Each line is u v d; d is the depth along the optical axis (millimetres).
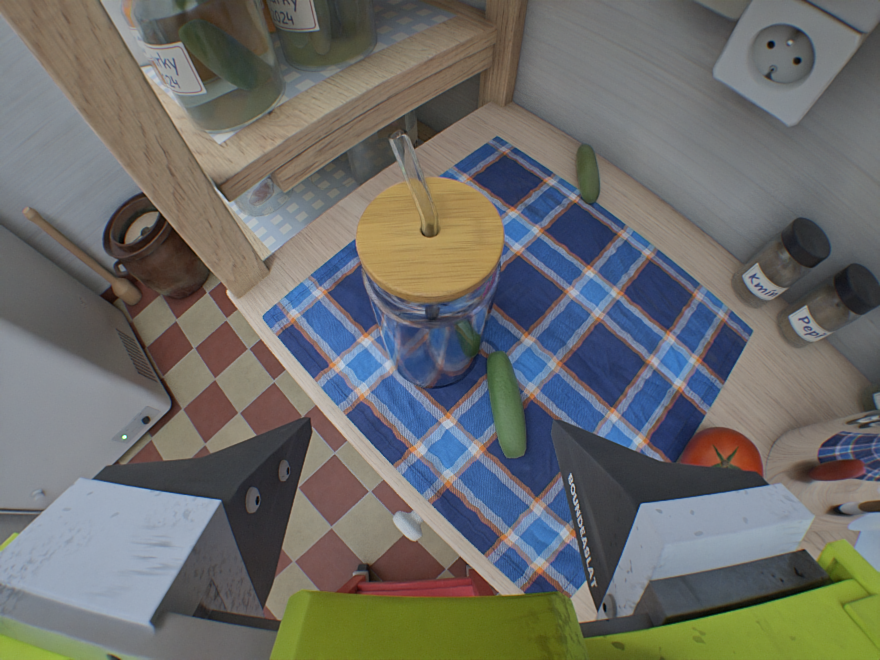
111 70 152
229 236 294
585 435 114
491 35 372
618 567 76
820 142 233
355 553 1009
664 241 372
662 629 54
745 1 190
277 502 98
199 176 237
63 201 955
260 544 85
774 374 314
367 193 396
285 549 1009
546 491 282
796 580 57
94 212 1061
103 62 147
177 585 52
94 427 910
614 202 391
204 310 1308
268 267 363
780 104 190
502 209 385
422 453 295
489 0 348
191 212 251
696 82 282
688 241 373
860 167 219
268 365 1227
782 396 306
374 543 1020
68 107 808
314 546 1014
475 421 304
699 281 354
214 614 60
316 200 559
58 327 764
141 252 1034
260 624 60
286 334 334
